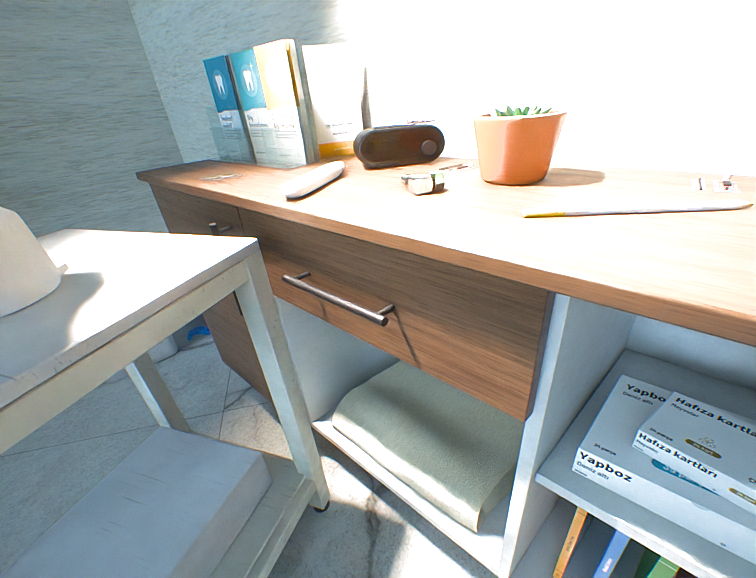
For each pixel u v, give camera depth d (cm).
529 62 56.1
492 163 47.7
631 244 29.6
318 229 47.5
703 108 45.5
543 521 64.9
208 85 120.7
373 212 42.7
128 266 46.0
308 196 51.8
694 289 23.0
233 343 98.5
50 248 54.8
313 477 76.3
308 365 82.9
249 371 100.1
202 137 139.8
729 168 46.4
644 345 60.9
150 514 61.2
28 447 107.5
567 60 52.8
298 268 55.7
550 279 27.2
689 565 35.7
